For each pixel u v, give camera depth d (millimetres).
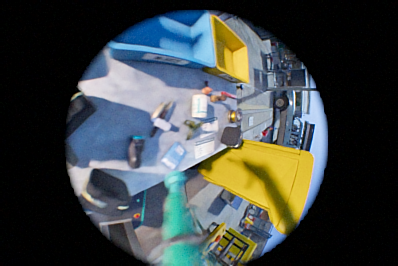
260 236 6183
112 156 230
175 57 216
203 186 1769
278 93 6776
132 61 216
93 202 134
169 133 336
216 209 2344
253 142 1020
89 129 184
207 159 1274
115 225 587
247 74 495
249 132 2397
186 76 338
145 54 193
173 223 71
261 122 3231
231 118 553
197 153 441
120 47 134
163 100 301
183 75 329
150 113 281
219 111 500
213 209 2231
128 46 143
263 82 3396
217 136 523
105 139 213
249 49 2269
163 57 224
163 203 1238
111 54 160
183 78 332
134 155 242
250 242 2950
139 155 251
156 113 282
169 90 307
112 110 214
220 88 478
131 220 709
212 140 497
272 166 799
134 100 245
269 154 871
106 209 151
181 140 374
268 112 3885
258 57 2821
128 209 694
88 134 184
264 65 3386
